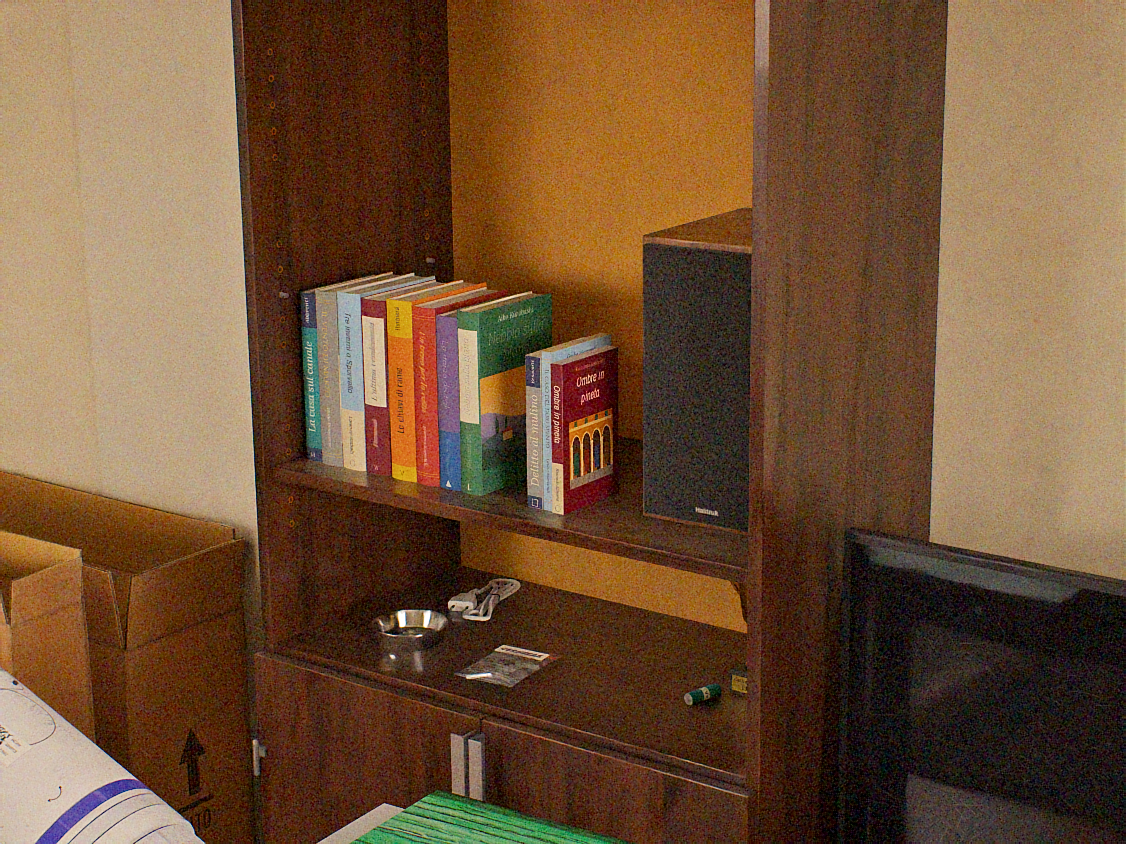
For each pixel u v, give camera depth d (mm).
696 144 2643
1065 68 2354
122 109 3281
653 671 2631
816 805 2433
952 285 2494
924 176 2421
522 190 2823
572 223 2785
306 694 2692
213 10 3119
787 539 2288
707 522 2401
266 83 2583
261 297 2630
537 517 2466
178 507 3402
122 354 3404
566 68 2737
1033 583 2196
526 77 2779
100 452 3489
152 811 1028
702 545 2359
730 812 2324
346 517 2819
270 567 2714
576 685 2590
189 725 3264
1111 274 2374
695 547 2352
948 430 2539
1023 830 2266
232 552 3257
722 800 2327
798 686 2356
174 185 3248
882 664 2328
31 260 3489
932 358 2506
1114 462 2420
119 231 3345
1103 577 2159
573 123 2749
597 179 2746
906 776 2340
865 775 2373
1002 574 2215
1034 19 2363
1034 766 2241
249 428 3264
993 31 2396
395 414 2605
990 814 2286
